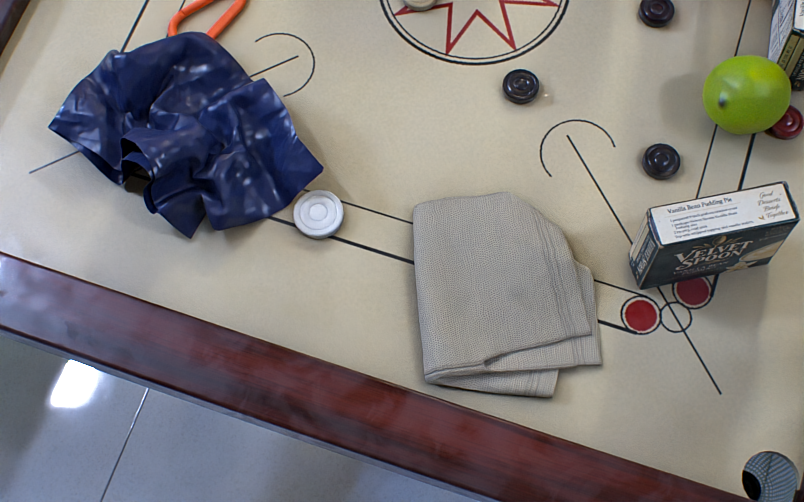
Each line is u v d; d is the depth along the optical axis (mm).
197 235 944
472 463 854
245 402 874
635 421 883
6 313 903
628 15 1009
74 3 1025
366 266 932
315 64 997
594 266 928
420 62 996
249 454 1504
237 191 932
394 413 869
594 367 899
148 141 896
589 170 957
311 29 1010
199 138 915
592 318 910
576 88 984
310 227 936
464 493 866
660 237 840
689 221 844
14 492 1491
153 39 1010
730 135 966
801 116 962
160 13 1019
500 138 969
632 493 844
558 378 896
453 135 971
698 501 841
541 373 892
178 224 930
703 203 849
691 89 982
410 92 986
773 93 910
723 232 840
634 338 906
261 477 1493
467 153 965
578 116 975
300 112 981
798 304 913
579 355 898
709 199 851
